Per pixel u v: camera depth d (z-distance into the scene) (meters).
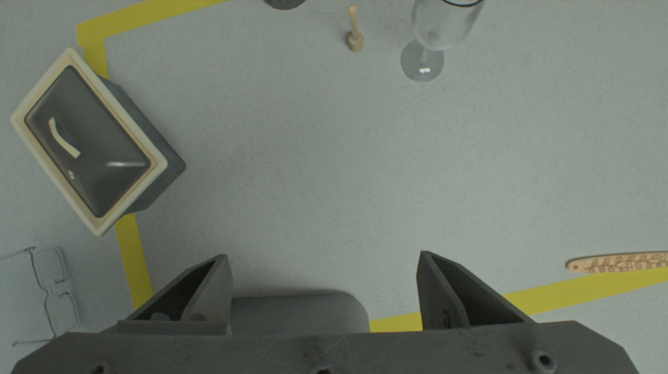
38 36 0.523
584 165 0.478
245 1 0.501
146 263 0.520
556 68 0.477
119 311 0.525
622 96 0.472
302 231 0.505
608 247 0.479
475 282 0.119
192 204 0.513
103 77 0.517
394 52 0.491
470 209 0.490
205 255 0.514
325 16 0.495
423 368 0.062
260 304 0.456
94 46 0.517
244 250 0.510
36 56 0.524
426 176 0.492
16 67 0.527
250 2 0.501
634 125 0.472
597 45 0.473
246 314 0.417
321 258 0.504
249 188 0.508
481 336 0.067
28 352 0.539
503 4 0.480
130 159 0.405
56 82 0.406
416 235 0.495
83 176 0.394
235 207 0.510
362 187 0.498
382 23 0.491
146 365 0.061
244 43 0.503
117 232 0.522
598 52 0.473
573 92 0.477
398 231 0.497
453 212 0.491
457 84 0.487
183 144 0.512
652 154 0.472
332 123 0.498
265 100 0.503
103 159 0.393
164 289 0.114
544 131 0.481
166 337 0.066
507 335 0.068
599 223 0.479
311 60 0.498
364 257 0.500
